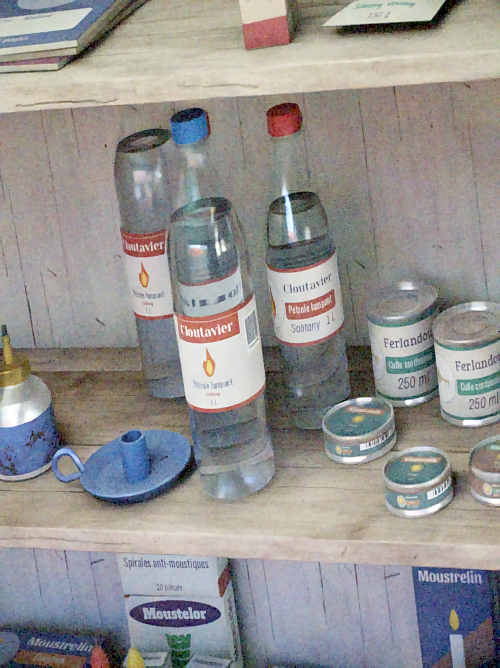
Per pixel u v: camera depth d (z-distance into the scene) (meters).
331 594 2.024
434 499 1.595
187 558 2.014
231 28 1.590
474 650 1.897
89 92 1.548
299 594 2.041
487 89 1.766
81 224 1.996
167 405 1.882
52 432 1.814
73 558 2.149
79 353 2.034
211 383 1.648
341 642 2.039
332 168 1.857
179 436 1.787
